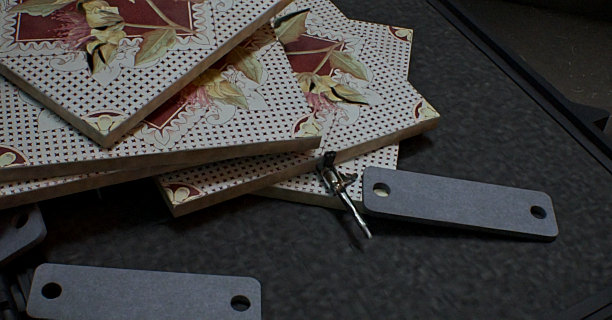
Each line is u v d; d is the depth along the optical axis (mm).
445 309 367
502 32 746
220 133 380
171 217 394
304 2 504
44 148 354
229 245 385
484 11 769
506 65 503
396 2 546
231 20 412
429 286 376
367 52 471
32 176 351
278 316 358
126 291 350
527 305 372
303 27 484
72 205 395
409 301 369
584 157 448
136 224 389
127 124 364
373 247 391
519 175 434
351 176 404
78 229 384
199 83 403
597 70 716
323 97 439
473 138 453
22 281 353
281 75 419
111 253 375
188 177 389
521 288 379
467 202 404
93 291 347
